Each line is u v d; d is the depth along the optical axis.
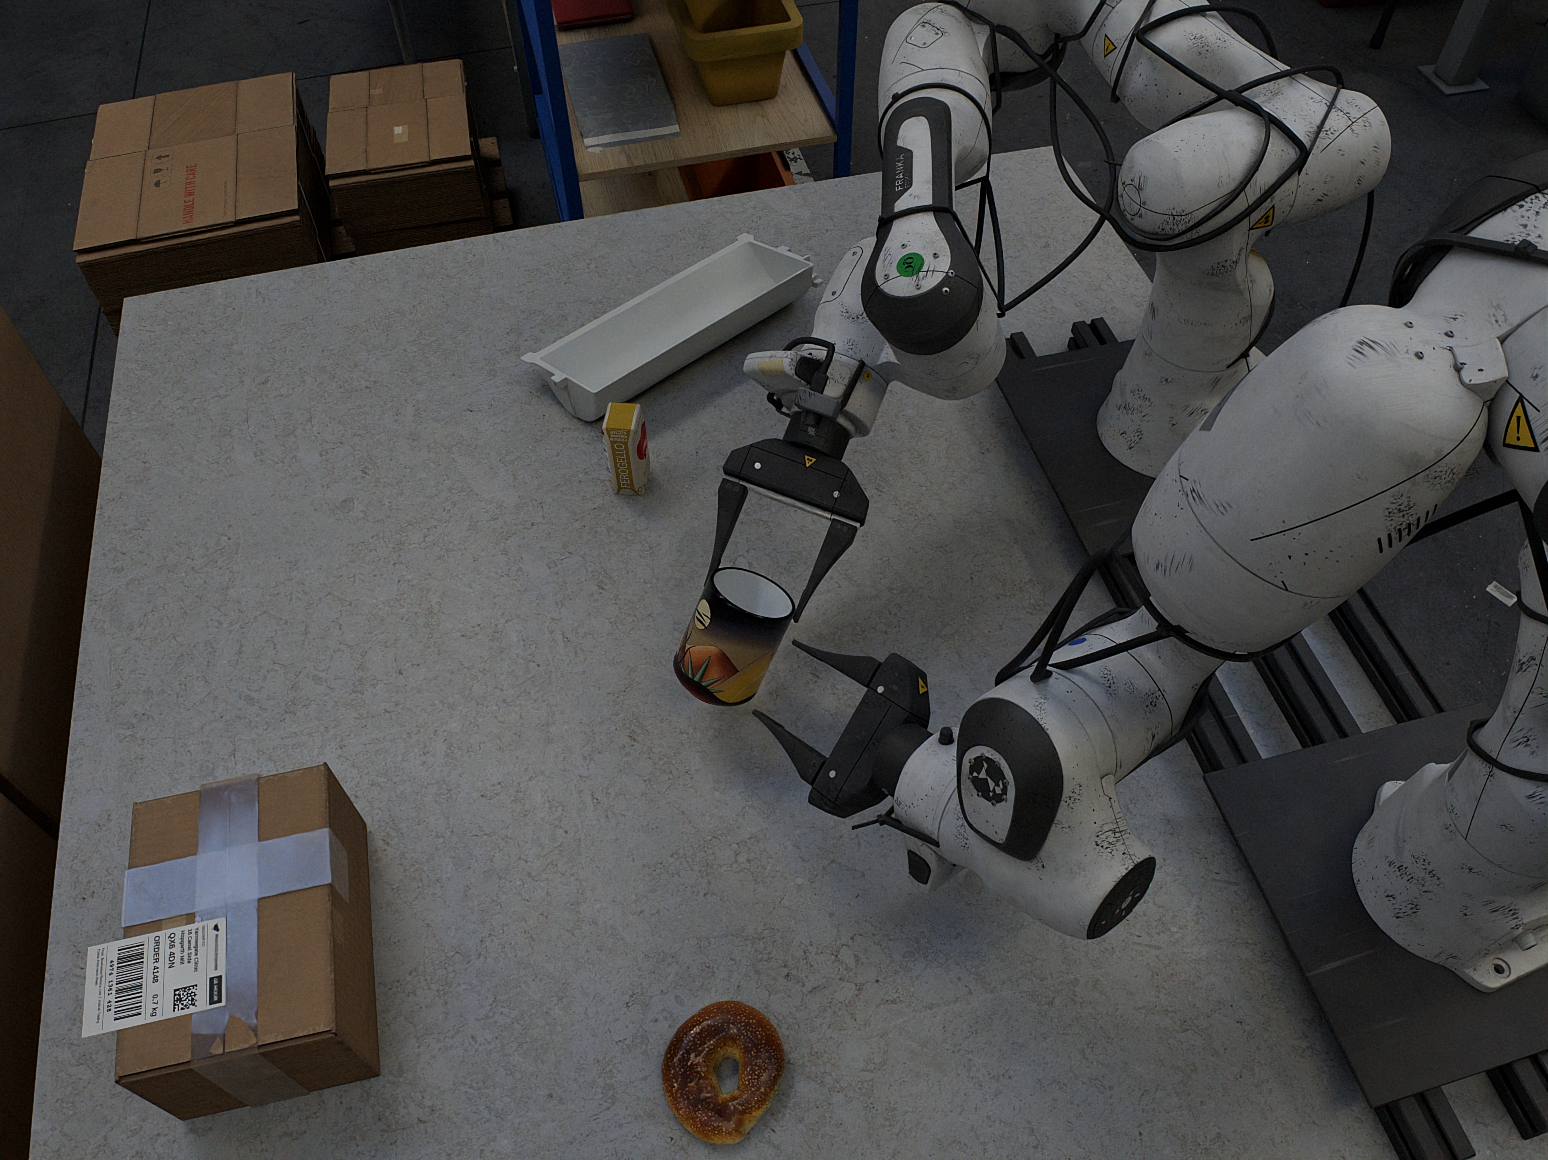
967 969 0.988
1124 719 0.756
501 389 1.408
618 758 1.111
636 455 1.251
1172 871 1.038
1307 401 0.498
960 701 1.145
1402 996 0.922
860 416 1.064
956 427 1.364
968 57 1.116
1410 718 1.109
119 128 2.339
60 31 3.365
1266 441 0.516
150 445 1.359
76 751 1.117
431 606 1.218
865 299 0.988
